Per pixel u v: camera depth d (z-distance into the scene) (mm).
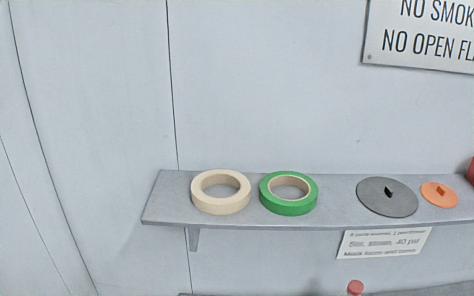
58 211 781
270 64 583
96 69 603
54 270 740
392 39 532
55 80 618
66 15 549
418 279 889
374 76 579
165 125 658
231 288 924
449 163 666
